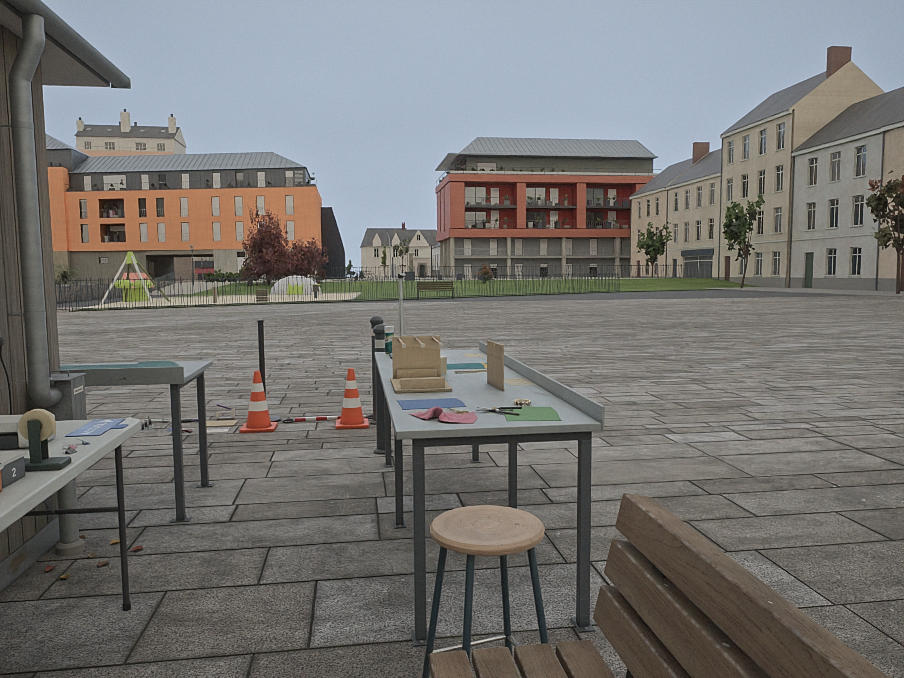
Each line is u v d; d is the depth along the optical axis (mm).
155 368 3554
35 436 2030
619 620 1492
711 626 1220
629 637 1434
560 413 2603
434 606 1981
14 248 3031
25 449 2286
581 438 2470
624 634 1457
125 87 3970
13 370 2999
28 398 3131
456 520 1930
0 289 2903
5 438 2274
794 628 989
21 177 2888
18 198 2900
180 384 3664
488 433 2378
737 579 1152
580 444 2480
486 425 2408
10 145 3017
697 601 1226
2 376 2904
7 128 2992
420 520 2414
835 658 914
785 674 981
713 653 1151
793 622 1011
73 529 3266
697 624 1217
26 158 2891
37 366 2968
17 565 2999
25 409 3100
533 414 2584
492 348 3227
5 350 2934
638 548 1478
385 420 4670
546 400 2870
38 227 2949
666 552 1363
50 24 2979
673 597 1320
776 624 1020
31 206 2914
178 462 3645
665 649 1348
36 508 3185
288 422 6091
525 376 3505
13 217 3028
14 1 2706
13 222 3027
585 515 2500
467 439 2411
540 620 1857
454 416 2553
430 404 2798
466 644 1773
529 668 1510
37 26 2855
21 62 2849
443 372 3616
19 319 3062
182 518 3675
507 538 1796
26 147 2889
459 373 3660
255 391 5784
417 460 2392
